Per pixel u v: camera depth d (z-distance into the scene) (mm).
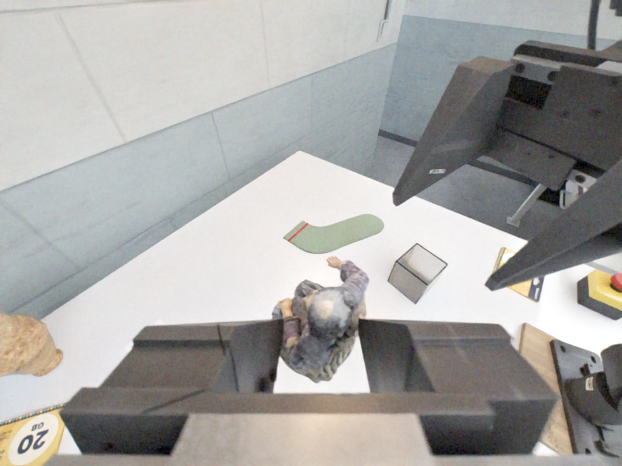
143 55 500
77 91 445
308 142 1107
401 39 2342
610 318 515
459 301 538
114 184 560
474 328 65
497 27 1927
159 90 550
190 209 757
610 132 128
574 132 143
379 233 670
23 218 461
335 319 105
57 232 513
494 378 54
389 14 1138
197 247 624
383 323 91
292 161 906
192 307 515
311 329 122
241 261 597
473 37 2041
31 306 532
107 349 455
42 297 542
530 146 167
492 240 662
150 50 505
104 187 547
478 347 61
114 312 503
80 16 408
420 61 2354
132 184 591
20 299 511
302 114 988
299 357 127
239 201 748
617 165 104
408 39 2310
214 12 570
